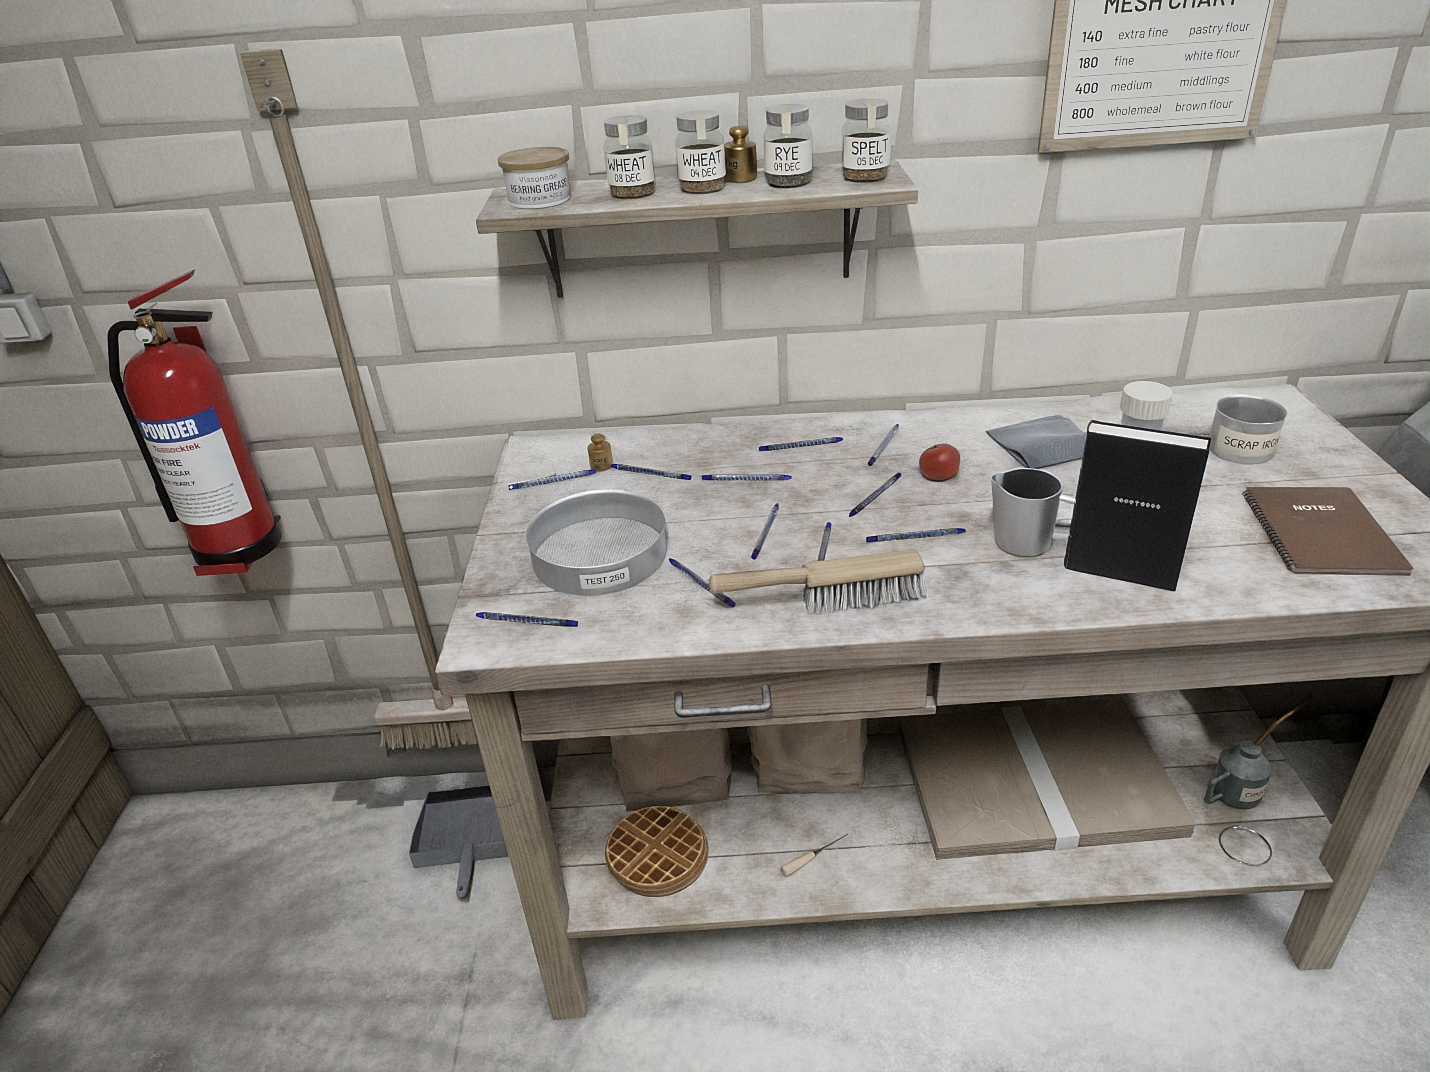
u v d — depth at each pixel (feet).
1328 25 4.909
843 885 5.626
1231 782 5.834
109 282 5.417
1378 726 4.987
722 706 4.414
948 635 4.246
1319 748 7.266
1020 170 5.256
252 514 5.746
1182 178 5.307
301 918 6.583
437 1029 5.889
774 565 4.741
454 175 5.168
